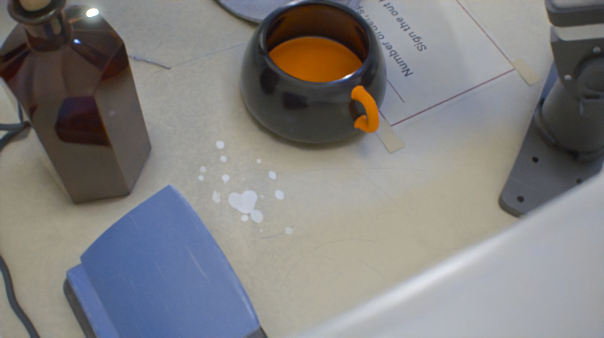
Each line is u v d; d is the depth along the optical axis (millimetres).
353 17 497
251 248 465
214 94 530
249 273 455
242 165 498
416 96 537
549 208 123
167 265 386
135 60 545
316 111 470
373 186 494
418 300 110
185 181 489
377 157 507
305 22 532
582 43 397
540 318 107
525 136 510
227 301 371
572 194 125
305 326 437
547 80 540
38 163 492
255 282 452
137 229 398
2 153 495
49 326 428
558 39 404
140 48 552
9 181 482
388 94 537
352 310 112
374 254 466
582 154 494
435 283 112
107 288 397
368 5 586
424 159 507
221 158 500
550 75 543
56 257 454
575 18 380
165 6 577
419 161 506
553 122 493
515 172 493
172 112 520
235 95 530
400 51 561
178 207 398
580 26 386
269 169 497
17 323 427
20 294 438
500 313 108
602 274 112
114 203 478
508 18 589
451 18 584
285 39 543
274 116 485
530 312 108
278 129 493
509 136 522
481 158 510
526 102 540
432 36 571
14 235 460
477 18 586
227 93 531
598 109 433
